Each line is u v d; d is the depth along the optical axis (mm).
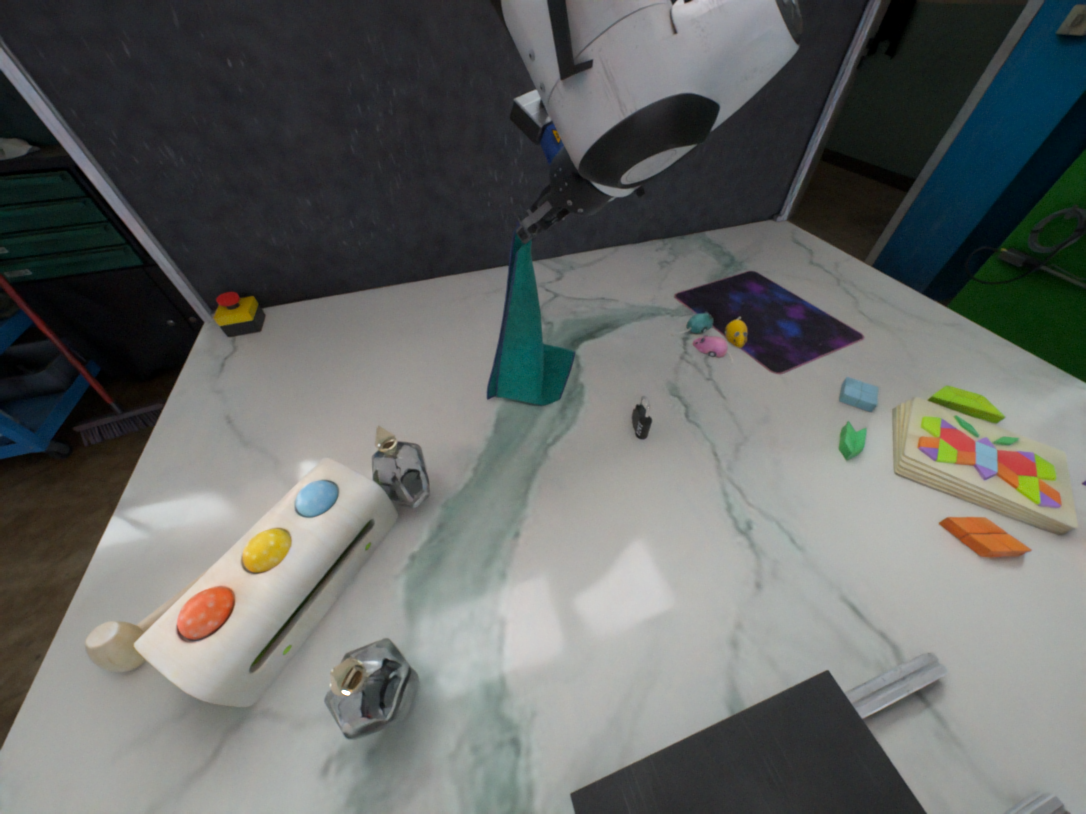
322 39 661
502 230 995
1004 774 370
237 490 592
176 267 814
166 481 605
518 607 475
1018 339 1446
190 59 631
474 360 792
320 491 462
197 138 699
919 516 549
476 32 719
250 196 781
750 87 272
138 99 644
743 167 1080
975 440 608
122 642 409
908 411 658
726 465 611
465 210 929
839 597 478
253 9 615
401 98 750
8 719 982
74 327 1526
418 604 479
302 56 669
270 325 885
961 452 587
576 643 448
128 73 621
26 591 1193
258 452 641
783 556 513
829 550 518
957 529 522
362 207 856
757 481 591
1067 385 721
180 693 421
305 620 442
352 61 691
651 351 804
